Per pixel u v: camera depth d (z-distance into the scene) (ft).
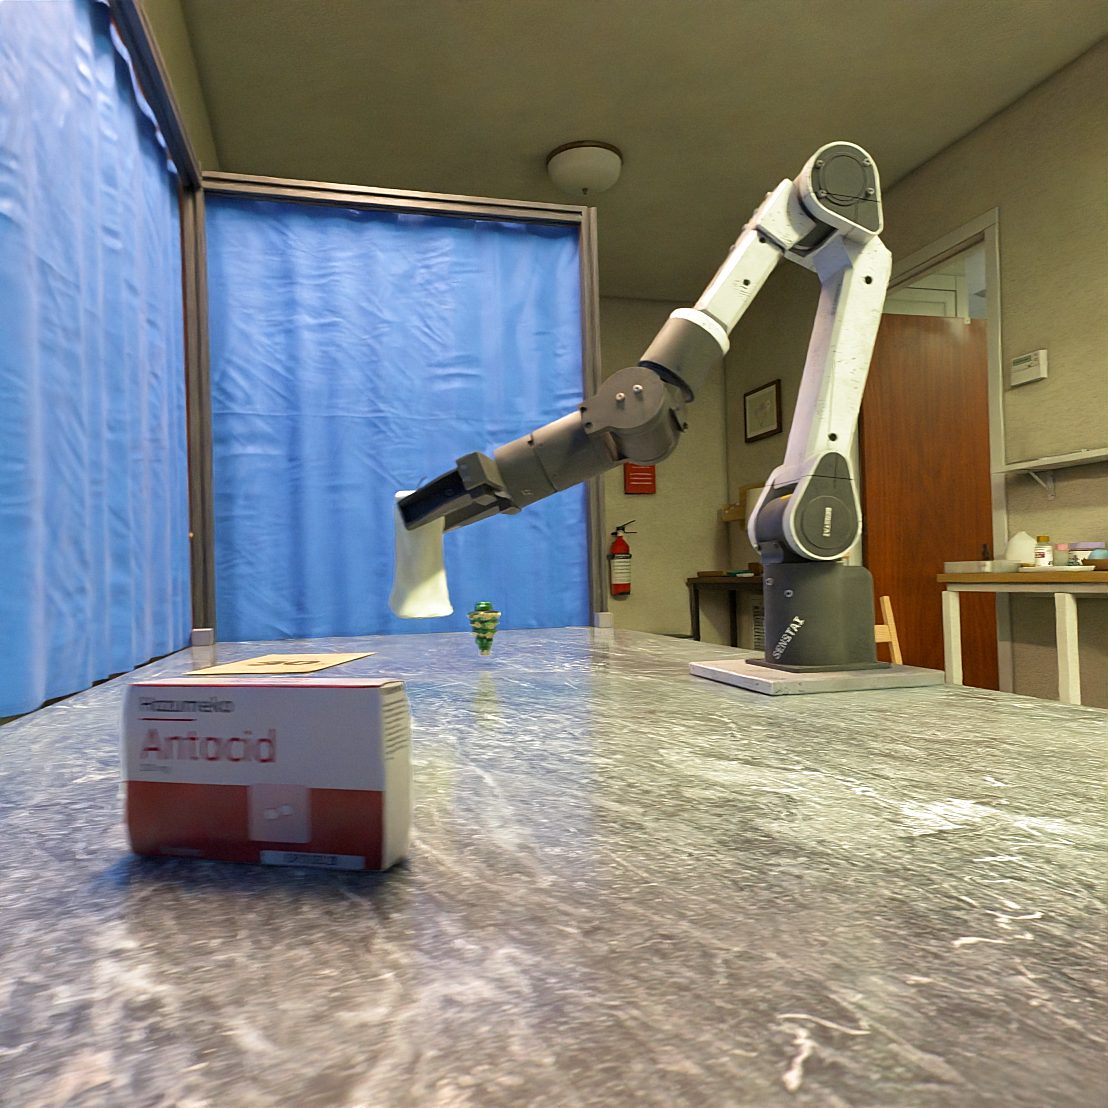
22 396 2.212
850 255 2.327
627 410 2.200
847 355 2.320
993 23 8.260
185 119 7.559
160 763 0.966
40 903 0.847
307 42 8.185
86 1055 0.571
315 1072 0.539
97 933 0.768
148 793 0.971
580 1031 0.575
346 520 4.807
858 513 2.247
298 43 8.197
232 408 4.671
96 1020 0.615
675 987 0.632
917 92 9.354
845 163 2.259
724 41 8.335
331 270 4.832
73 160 2.707
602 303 15.637
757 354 15.083
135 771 0.977
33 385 2.286
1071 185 8.939
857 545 12.946
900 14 8.058
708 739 1.555
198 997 0.641
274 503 4.755
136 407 3.498
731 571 14.780
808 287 13.523
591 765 1.367
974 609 13.332
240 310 4.707
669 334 2.271
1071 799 1.113
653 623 15.758
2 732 1.885
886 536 12.919
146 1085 0.534
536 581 5.116
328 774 0.906
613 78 8.871
